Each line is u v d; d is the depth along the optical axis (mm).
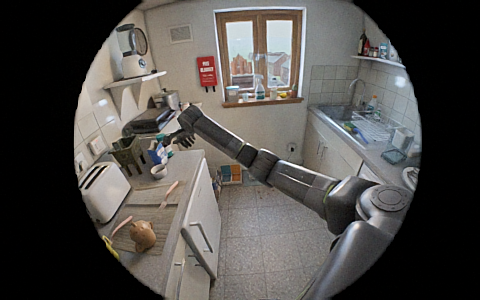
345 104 1807
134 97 1179
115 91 924
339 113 1804
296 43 1568
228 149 472
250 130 1946
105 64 851
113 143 738
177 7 1243
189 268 700
